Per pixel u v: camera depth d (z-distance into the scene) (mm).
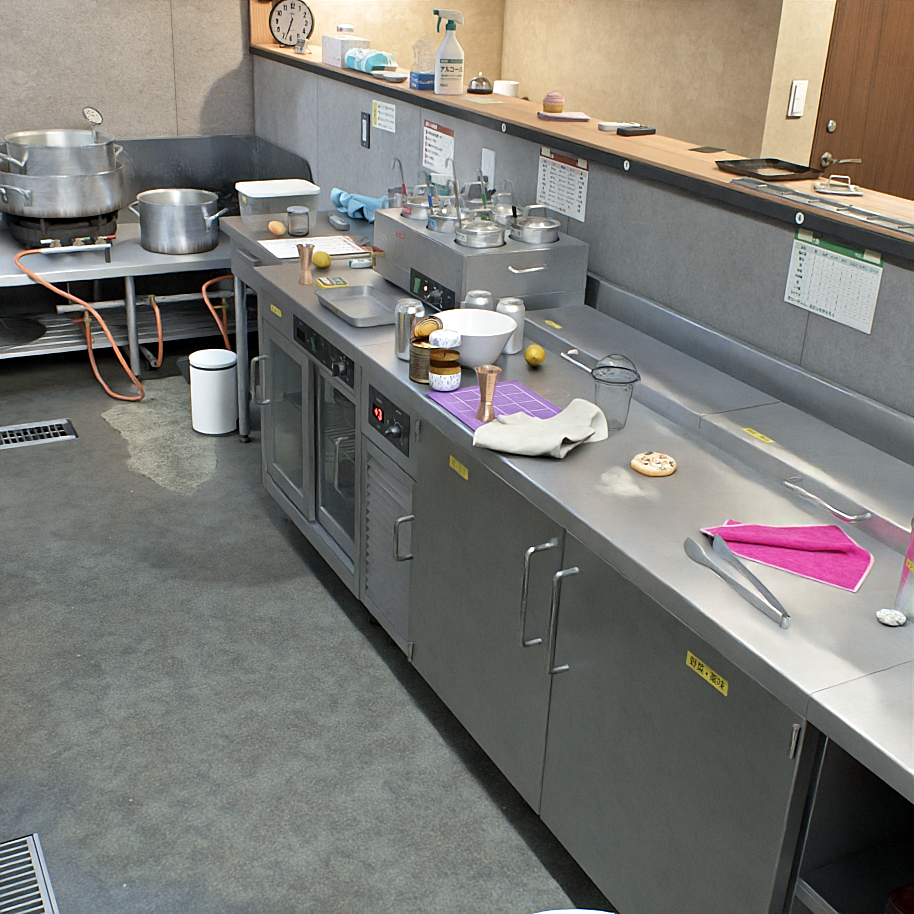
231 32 5024
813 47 4083
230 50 5051
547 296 2954
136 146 4958
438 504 2463
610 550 1884
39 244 4492
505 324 2646
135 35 4847
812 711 1516
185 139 5044
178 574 3292
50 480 3807
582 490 2051
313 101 4562
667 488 2075
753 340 2534
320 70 4412
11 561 3316
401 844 2352
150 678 2831
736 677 1659
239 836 2352
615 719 1966
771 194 2403
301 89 4654
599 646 1976
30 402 4414
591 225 3011
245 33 5054
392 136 3979
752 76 4132
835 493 1986
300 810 2430
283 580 3289
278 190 3685
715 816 1755
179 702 2749
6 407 4358
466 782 2535
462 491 2351
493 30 5530
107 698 2750
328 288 3039
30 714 2682
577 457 2182
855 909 1617
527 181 3254
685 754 1800
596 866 2102
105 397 4496
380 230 3193
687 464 2176
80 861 2269
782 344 2457
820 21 4054
